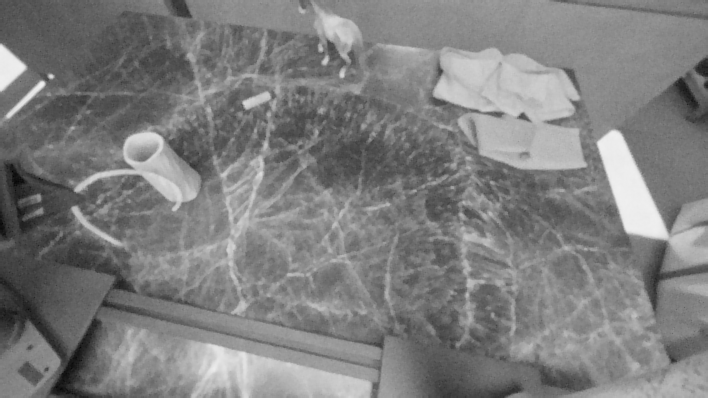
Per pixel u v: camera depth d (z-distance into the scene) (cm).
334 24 58.0
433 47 98.9
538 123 59.1
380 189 52.3
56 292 38.1
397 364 34.5
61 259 45.0
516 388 33.5
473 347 39.6
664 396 10.4
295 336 36.4
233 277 43.9
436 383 33.6
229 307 41.8
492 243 47.3
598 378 38.0
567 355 39.3
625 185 143.4
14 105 165.2
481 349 39.5
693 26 78.5
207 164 54.6
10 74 178.6
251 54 71.7
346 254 46.0
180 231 47.6
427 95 65.1
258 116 61.1
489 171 54.7
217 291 42.9
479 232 48.3
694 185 144.0
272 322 40.8
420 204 50.9
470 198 51.6
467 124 60.1
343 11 94.6
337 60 71.0
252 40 74.7
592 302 42.9
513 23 87.2
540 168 54.2
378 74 68.6
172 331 36.5
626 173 147.2
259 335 37.0
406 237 47.7
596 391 13.4
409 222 49.1
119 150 55.9
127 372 37.6
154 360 38.3
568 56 92.2
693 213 126.5
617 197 139.8
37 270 39.5
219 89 65.1
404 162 55.5
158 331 36.5
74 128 58.6
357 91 65.4
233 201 50.6
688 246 111.6
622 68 91.9
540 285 44.0
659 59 87.4
